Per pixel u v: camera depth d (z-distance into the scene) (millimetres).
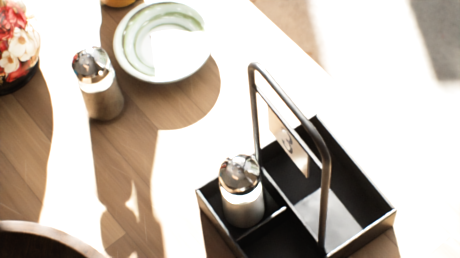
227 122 835
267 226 764
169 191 805
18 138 839
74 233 791
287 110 838
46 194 810
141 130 836
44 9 908
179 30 875
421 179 798
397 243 771
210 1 900
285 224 782
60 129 841
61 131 840
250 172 712
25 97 860
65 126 842
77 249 709
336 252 735
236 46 874
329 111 835
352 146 817
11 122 847
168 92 853
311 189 796
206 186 772
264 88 850
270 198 794
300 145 630
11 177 820
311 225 780
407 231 775
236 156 719
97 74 773
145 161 821
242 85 853
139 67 855
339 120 830
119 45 857
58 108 852
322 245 733
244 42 875
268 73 614
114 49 852
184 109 844
